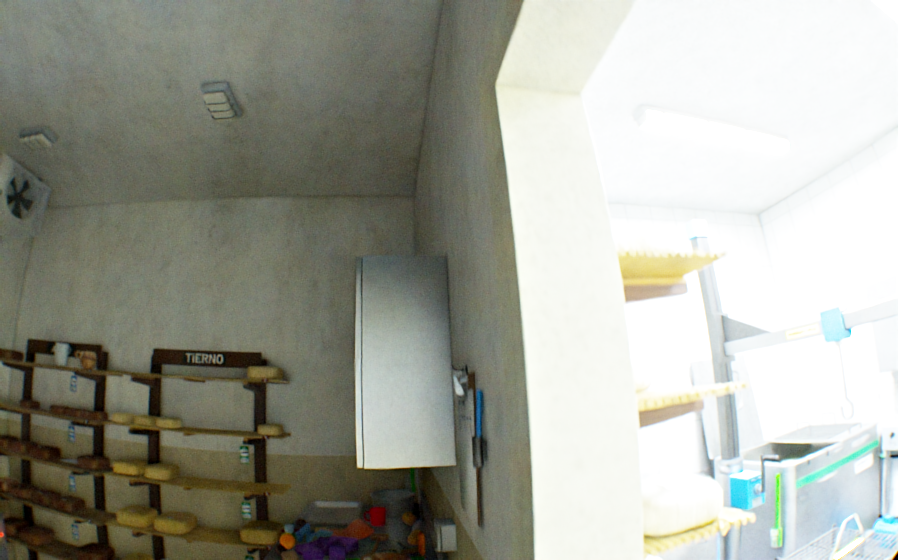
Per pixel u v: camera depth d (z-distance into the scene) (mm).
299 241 2645
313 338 2469
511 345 582
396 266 1236
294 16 1343
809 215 2658
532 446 487
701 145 2236
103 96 1535
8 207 1718
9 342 2059
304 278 2576
